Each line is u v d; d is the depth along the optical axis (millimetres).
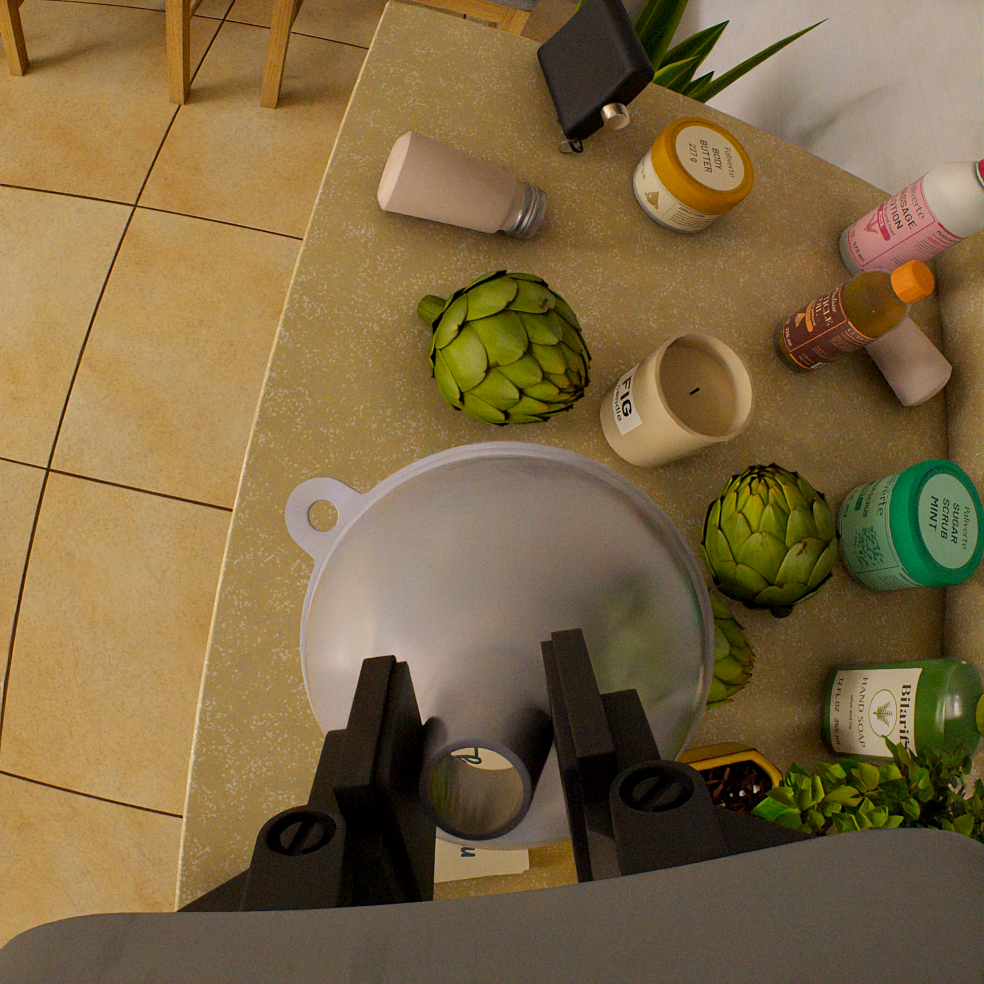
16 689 1143
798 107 1021
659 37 885
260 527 461
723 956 51
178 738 1221
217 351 1353
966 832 298
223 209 1398
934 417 652
